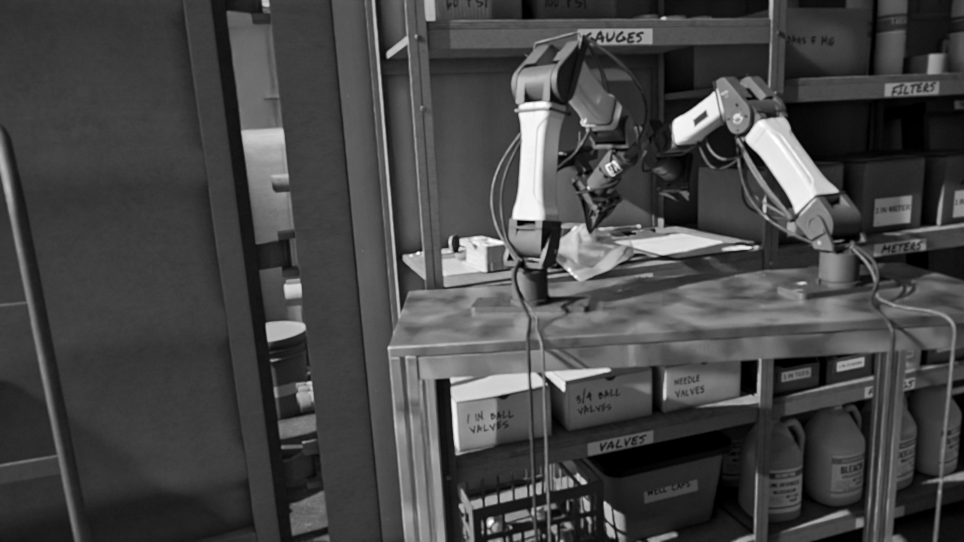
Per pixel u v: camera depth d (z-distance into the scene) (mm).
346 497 1914
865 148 2227
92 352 1600
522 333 1009
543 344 982
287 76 1666
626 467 1652
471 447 1483
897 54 1645
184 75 1612
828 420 1848
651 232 1842
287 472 1888
